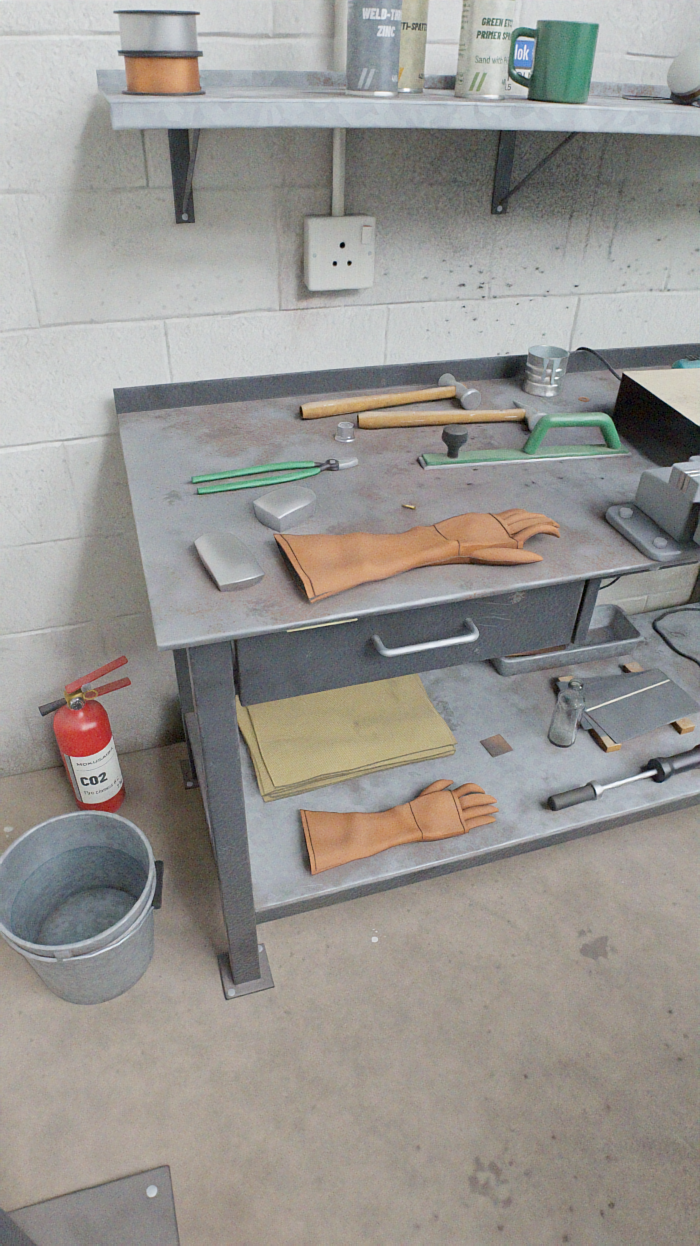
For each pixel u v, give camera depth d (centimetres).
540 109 96.0
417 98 94.8
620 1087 127.8
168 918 150.8
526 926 151.7
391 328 142.5
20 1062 128.0
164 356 133.0
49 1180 114.3
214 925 149.9
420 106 91.8
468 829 141.4
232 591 91.4
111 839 142.7
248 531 102.3
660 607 213.5
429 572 95.9
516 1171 117.5
